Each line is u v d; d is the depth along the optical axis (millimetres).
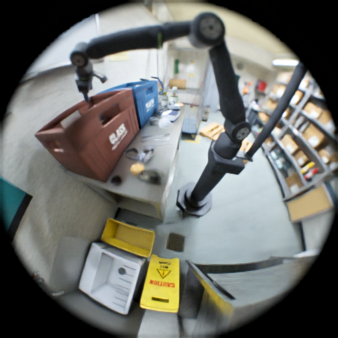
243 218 1044
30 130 184
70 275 335
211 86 2344
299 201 810
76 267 413
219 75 220
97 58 158
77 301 227
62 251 342
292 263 255
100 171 328
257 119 2214
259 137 395
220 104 331
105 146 331
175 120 681
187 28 110
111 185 370
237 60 1639
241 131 362
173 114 637
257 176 1443
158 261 724
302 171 806
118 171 412
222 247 865
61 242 352
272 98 1622
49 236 283
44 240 247
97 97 415
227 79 219
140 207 952
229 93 257
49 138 186
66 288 254
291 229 803
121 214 1096
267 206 1102
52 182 336
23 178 182
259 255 723
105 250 606
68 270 336
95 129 264
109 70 477
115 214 1034
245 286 206
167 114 635
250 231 930
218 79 240
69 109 311
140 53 682
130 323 227
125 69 621
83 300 265
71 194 469
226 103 291
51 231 303
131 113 451
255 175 1457
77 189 517
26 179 196
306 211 641
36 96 156
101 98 421
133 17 297
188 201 1106
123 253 710
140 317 306
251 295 137
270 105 1476
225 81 226
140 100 492
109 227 844
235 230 966
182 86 1262
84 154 243
